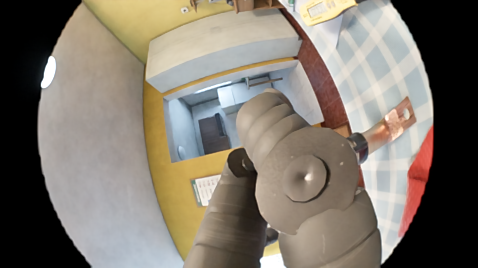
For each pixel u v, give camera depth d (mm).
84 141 803
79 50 626
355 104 160
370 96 122
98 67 1044
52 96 328
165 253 1316
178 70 1696
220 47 1572
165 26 1646
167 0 1206
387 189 94
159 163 1883
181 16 1581
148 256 995
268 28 1575
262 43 1593
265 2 1406
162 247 1342
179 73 1762
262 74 3921
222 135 4065
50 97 296
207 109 4667
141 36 1606
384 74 85
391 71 71
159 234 1449
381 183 110
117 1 758
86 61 802
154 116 2018
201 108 4694
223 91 4044
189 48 1621
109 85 1288
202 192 1750
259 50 1722
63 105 516
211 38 1616
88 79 886
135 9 1081
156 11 1305
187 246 1619
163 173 1853
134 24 1318
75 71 645
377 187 118
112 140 1257
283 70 2779
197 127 4595
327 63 199
